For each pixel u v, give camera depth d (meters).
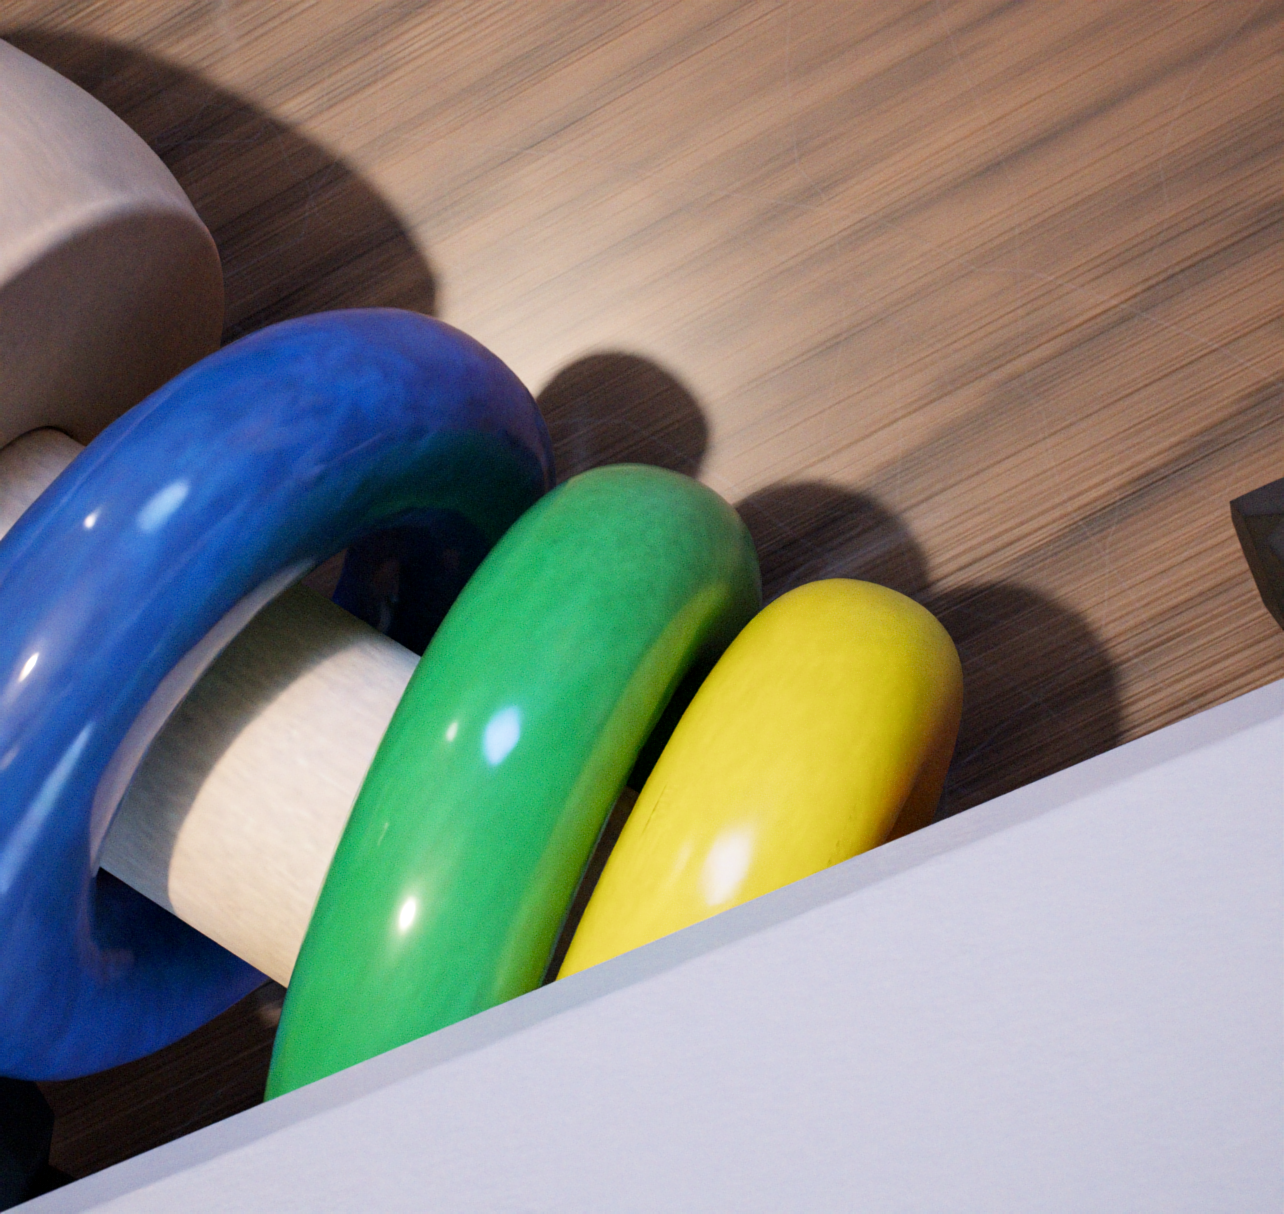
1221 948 0.059
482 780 0.104
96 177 0.118
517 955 0.105
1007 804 0.074
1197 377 0.136
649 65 0.142
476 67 0.143
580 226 0.143
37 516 0.108
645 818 0.106
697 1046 0.067
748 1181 0.059
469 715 0.105
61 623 0.106
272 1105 0.077
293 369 0.112
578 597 0.108
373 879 0.104
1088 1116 0.055
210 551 0.108
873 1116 0.059
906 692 0.111
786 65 0.140
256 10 0.146
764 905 0.075
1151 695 0.138
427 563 0.129
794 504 0.141
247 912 0.117
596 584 0.109
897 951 0.067
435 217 0.144
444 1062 0.073
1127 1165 0.053
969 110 0.138
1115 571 0.138
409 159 0.144
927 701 0.113
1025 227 0.138
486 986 0.104
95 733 0.107
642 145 0.142
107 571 0.106
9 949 0.112
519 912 0.104
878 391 0.140
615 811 0.118
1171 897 0.063
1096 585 0.138
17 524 0.109
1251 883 0.062
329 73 0.145
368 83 0.145
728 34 0.141
